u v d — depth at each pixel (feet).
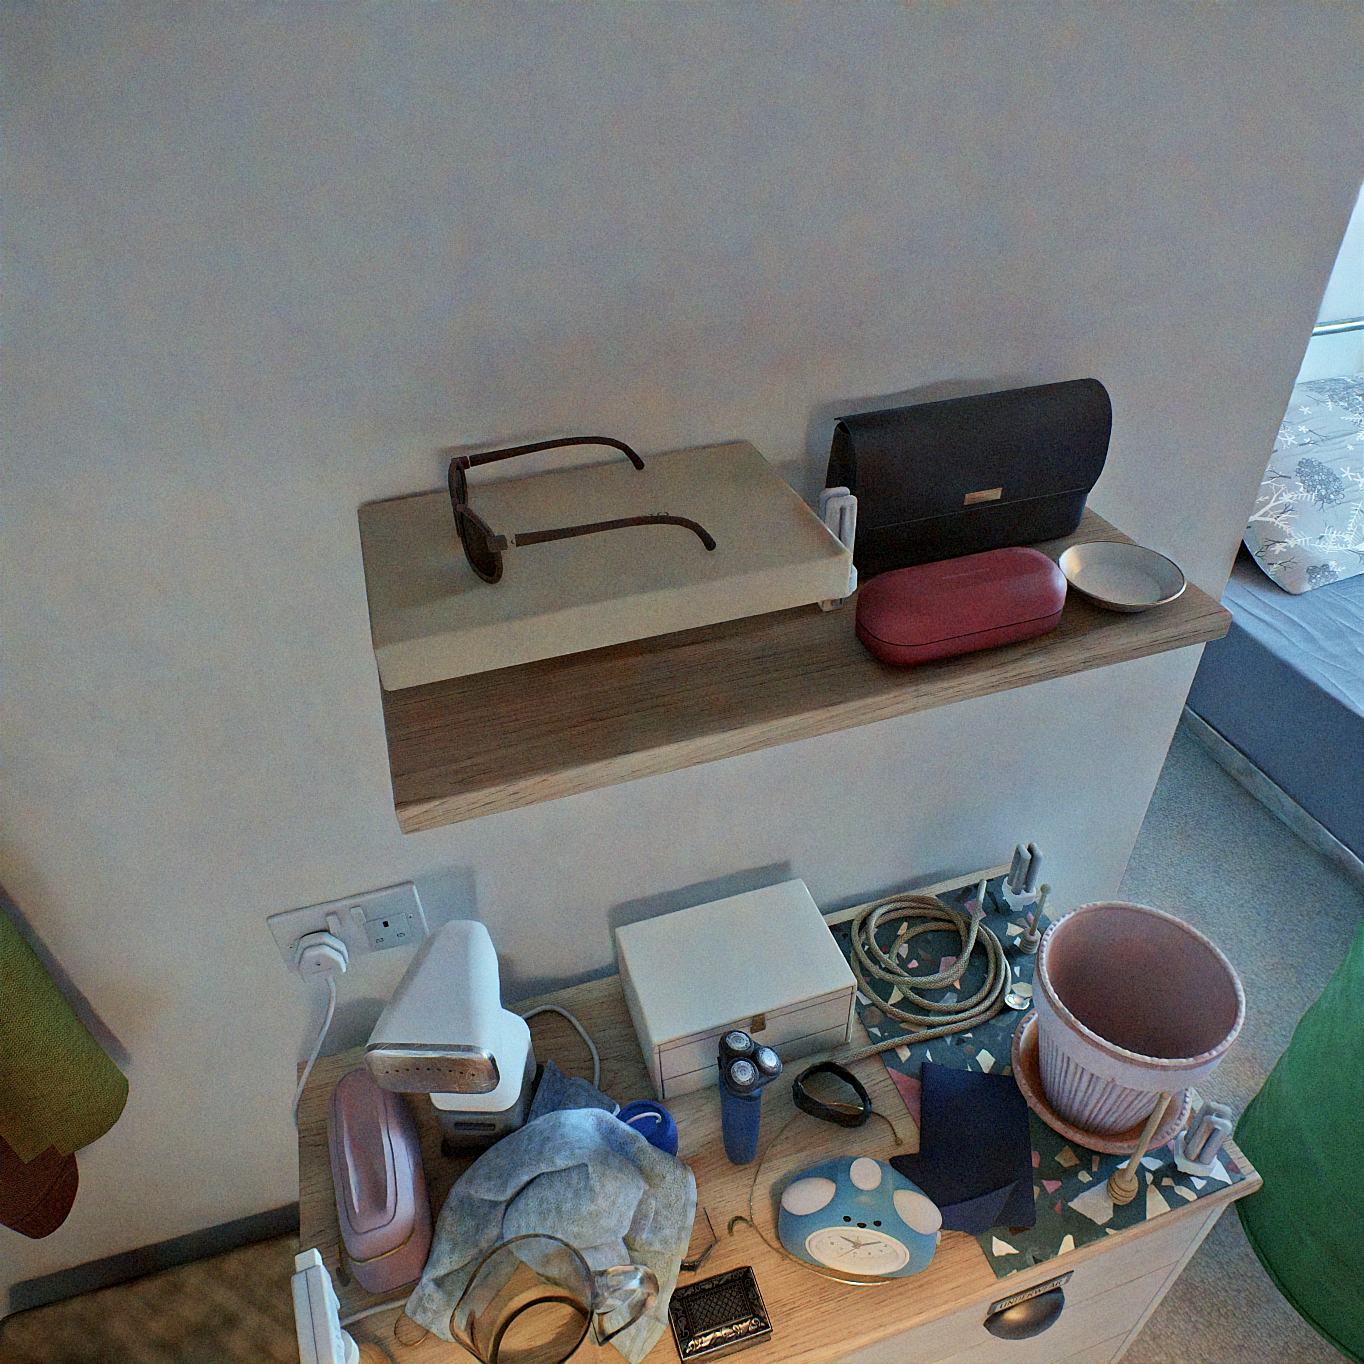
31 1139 3.031
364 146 2.047
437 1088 2.695
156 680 2.600
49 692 2.526
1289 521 7.791
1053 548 2.853
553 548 2.243
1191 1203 3.042
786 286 2.507
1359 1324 4.878
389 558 2.232
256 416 2.295
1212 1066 2.782
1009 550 2.509
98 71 1.837
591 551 2.227
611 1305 2.768
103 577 2.399
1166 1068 2.725
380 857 3.199
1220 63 2.507
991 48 2.316
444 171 2.121
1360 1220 4.640
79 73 1.829
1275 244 2.885
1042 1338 3.513
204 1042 3.447
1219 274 2.886
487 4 1.968
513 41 2.019
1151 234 2.739
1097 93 2.457
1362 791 6.539
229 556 2.468
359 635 2.710
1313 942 7.095
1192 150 2.627
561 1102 3.341
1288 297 3.013
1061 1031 2.889
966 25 2.269
